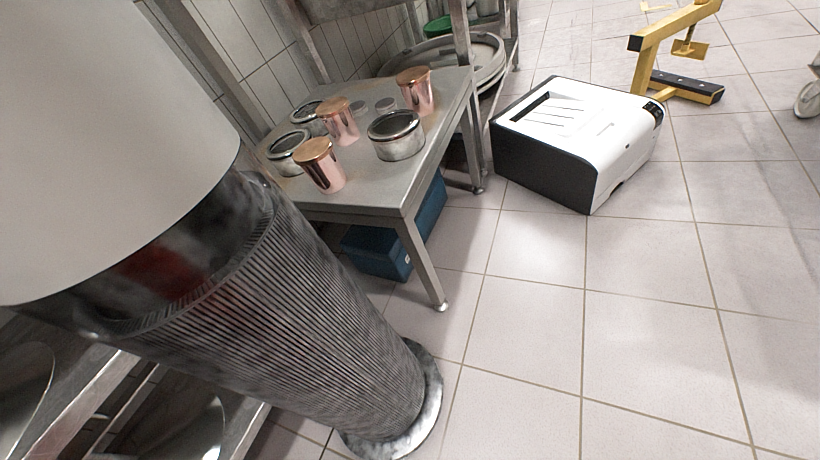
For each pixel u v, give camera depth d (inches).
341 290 17.78
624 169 41.21
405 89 29.63
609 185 40.63
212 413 27.97
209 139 10.43
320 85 46.60
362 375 20.28
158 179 8.93
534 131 41.86
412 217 26.45
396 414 26.33
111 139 7.95
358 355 19.45
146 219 8.92
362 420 23.39
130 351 11.75
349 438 31.19
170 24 31.79
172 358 12.23
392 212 24.19
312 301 15.18
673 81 53.09
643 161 44.54
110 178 8.08
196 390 30.17
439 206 49.17
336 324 17.06
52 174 7.32
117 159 8.11
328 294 16.49
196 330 11.47
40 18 6.75
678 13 43.87
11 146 6.75
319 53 50.64
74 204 7.77
